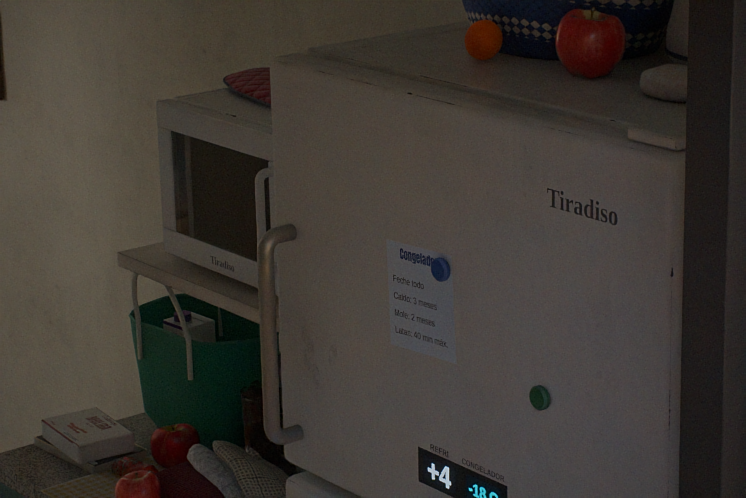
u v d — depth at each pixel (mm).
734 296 1892
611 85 2391
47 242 4661
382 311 2524
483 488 2432
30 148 4636
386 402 2555
